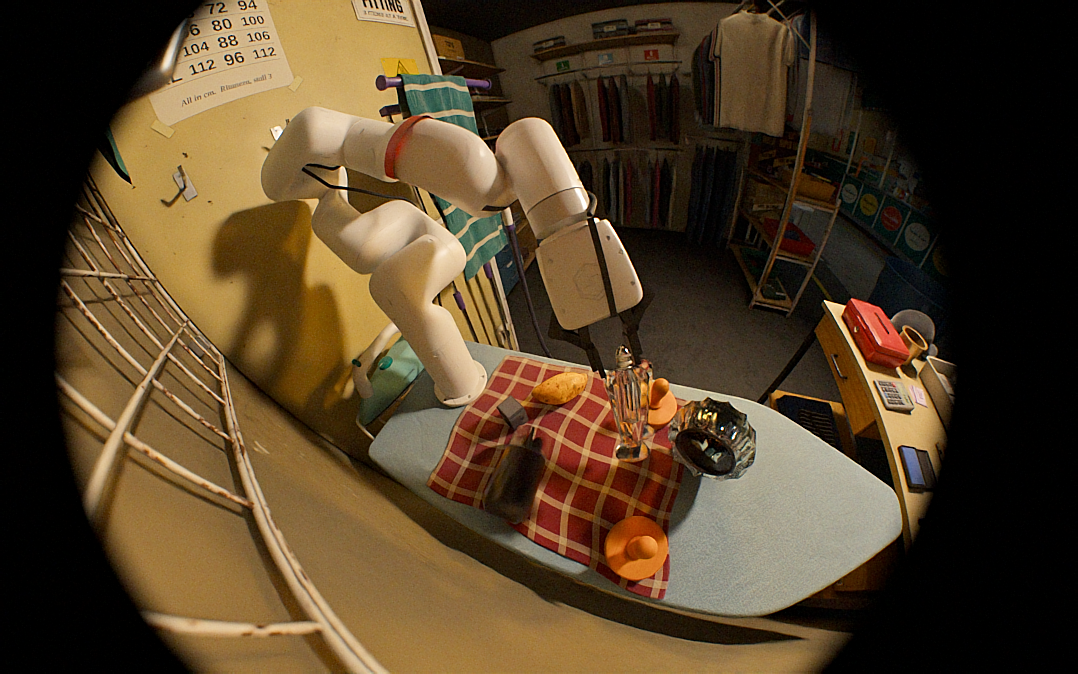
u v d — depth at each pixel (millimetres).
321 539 121
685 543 245
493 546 581
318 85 329
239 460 97
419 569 179
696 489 291
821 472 209
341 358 591
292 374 473
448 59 1135
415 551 224
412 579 150
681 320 1639
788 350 1173
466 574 234
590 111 2082
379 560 150
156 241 176
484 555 401
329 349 556
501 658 87
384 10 335
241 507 82
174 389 99
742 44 485
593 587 491
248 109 234
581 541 292
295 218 411
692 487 296
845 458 196
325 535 131
